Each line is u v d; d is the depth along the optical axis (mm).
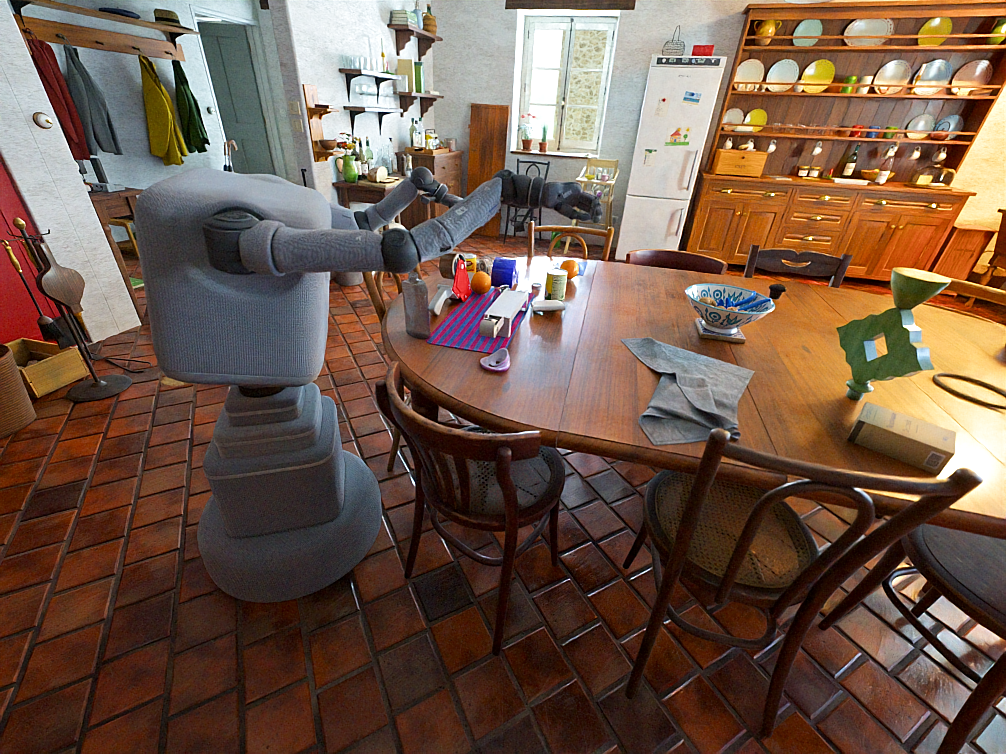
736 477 891
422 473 1252
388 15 4064
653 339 1337
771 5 3860
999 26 3673
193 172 1065
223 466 1245
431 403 1505
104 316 2756
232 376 1071
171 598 1388
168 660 1246
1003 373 1301
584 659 1291
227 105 5749
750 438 973
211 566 1361
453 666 1256
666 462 914
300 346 1081
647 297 1709
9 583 1414
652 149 4214
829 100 4251
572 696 1209
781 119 4406
